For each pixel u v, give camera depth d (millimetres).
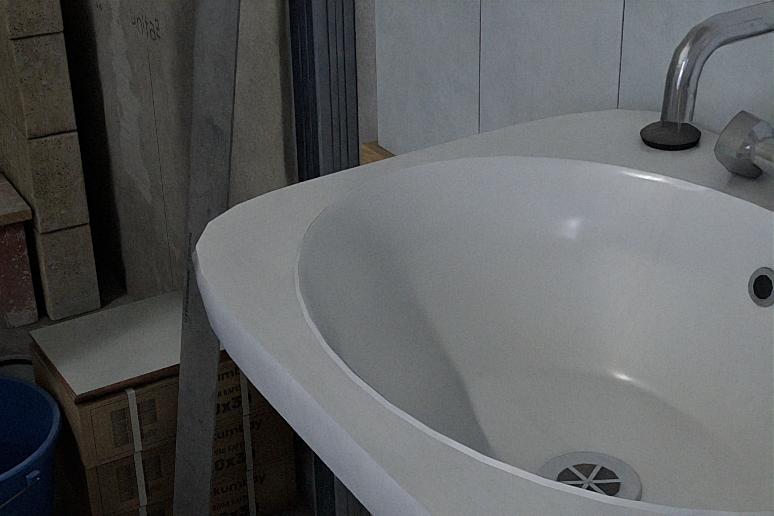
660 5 961
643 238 876
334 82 1441
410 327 872
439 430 831
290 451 1879
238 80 1774
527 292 903
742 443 791
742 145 839
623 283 881
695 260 852
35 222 2393
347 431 626
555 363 889
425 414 838
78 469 1754
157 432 1741
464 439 828
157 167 2197
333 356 685
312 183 895
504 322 899
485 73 1196
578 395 865
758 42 883
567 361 887
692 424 822
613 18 1013
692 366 839
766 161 830
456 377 877
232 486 1853
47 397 1753
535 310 899
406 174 900
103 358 1734
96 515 1750
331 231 843
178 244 2196
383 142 1411
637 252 879
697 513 554
